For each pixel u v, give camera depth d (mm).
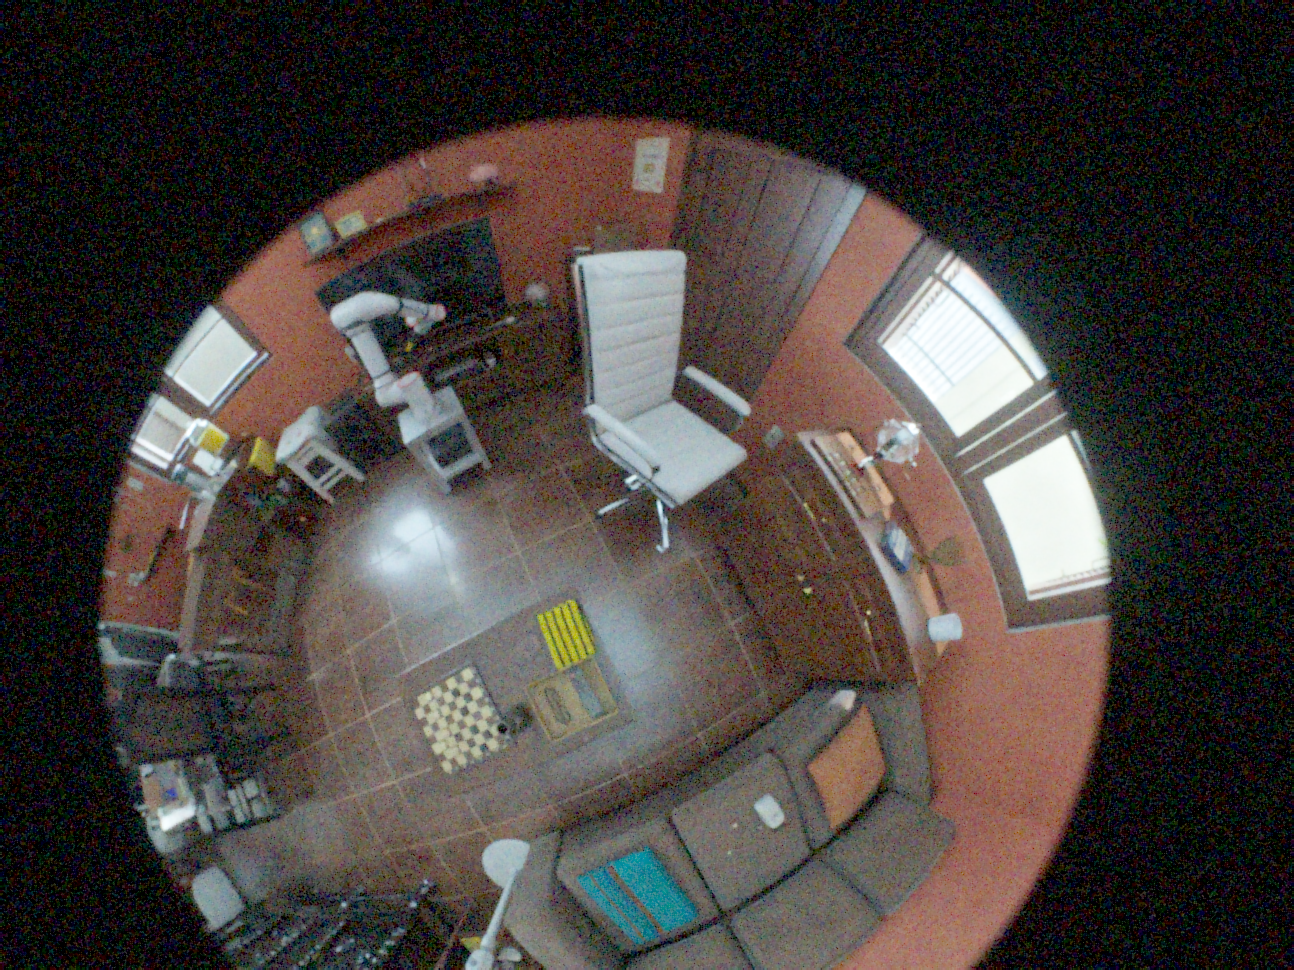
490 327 934
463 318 900
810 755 811
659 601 1319
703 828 764
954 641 540
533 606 869
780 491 783
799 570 880
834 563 702
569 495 1393
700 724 1234
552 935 522
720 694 1259
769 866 728
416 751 1154
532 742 803
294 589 1176
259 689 989
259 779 988
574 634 844
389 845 1038
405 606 1269
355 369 884
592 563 1336
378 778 1110
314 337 539
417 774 1134
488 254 592
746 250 423
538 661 843
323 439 939
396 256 389
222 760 602
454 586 1295
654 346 669
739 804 781
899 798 646
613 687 839
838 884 526
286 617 1119
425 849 1057
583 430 1474
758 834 761
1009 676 323
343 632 1228
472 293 776
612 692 837
